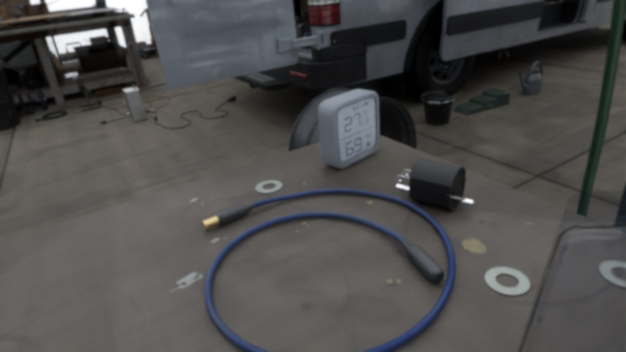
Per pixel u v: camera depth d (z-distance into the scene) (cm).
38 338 24.6
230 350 22.7
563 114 306.2
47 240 34.7
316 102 194.9
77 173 283.1
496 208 33.3
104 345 23.7
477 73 439.0
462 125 302.8
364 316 24.1
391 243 30.3
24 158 320.5
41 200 249.3
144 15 852.4
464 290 25.3
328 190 37.6
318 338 22.9
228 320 24.7
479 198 34.9
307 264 28.9
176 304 26.4
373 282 26.7
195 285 27.9
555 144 259.0
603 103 56.7
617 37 52.2
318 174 41.8
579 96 341.5
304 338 23.0
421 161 34.1
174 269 29.7
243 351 22.5
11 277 30.4
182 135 336.6
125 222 36.4
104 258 31.6
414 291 25.6
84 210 232.7
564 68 429.2
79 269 30.6
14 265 31.7
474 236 30.2
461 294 25.0
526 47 545.0
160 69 628.6
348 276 27.4
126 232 34.8
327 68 281.6
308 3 271.6
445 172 32.3
